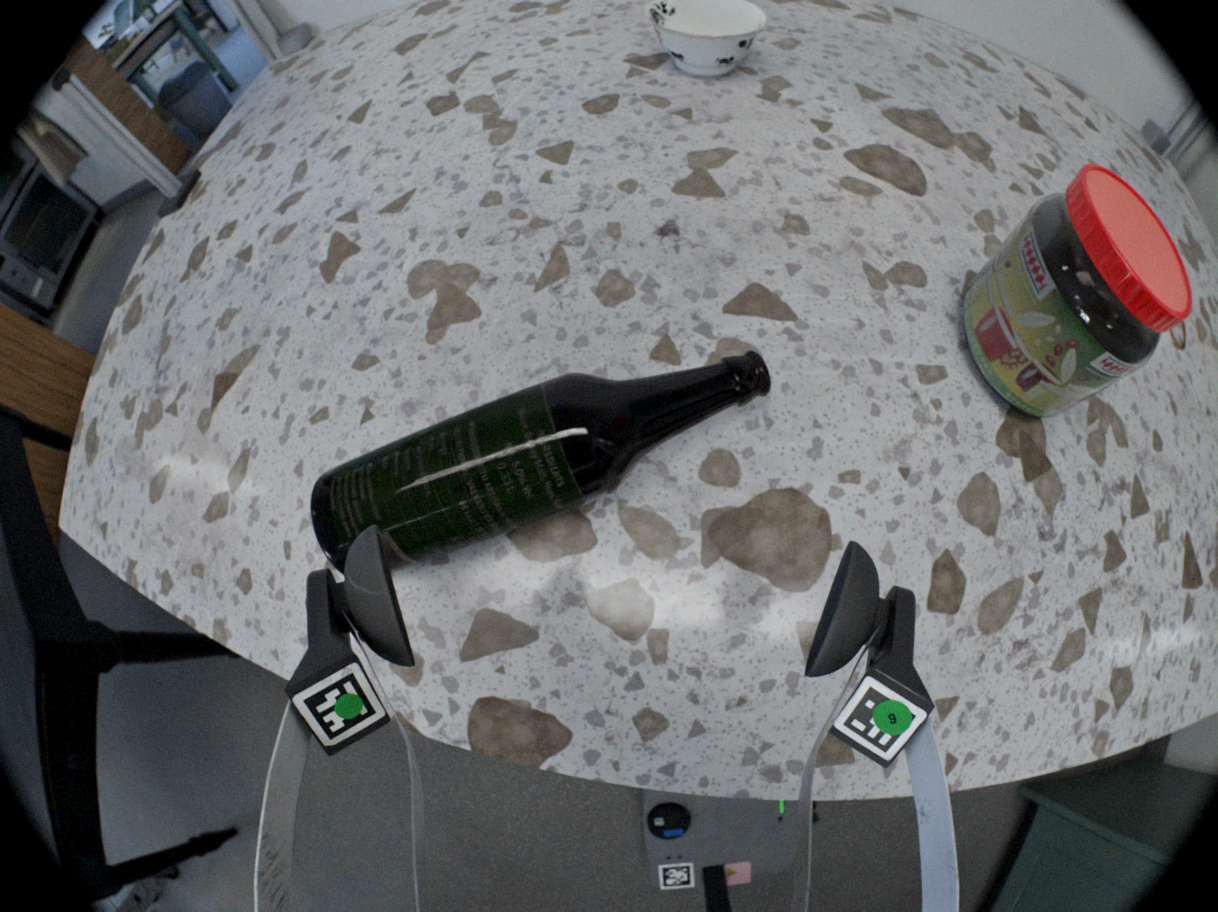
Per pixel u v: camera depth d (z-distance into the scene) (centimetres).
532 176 30.8
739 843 67.2
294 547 26.4
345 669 9.2
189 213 37.7
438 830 86.3
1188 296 10.2
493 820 86.3
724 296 27.1
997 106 29.8
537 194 30.3
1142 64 18.4
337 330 29.6
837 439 24.6
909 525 23.1
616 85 32.6
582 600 24.1
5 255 100.1
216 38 257.0
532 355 27.4
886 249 26.8
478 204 30.7
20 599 30.5
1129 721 17.3
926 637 21.7
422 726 23.3
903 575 22.6
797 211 28.0
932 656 21.4
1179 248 24.3
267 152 37.5
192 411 30.2
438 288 29.3
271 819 6.0
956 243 26.5
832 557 23.3
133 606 107.5
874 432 24.4
